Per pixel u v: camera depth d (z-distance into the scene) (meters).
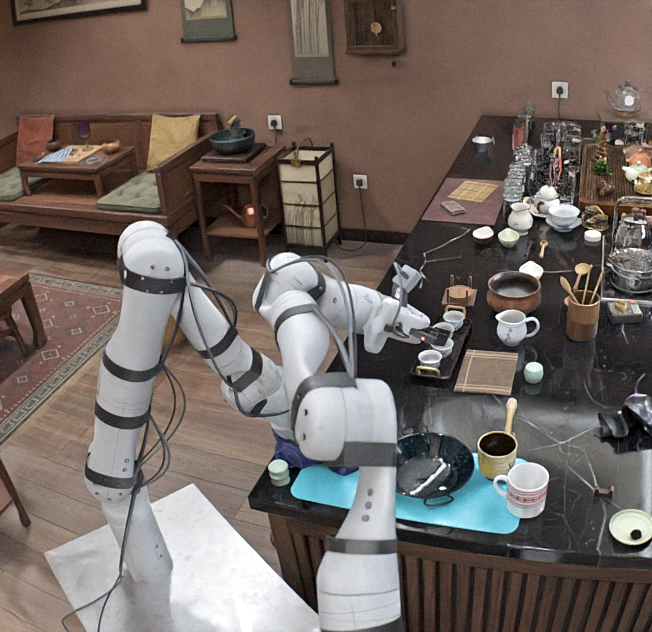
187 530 1.335
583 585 1.213
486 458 1.338
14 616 1.841
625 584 1.182
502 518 1.281
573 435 1.488
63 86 4.712
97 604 1.131
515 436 1.506
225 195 4.522
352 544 0.690
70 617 1.879
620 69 3.559
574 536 1.215
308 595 1.479
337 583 0.673
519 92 3.783
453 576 1.316
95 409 1.037
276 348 3.391
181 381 3.160
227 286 4.001
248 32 4.122
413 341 1.171
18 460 2.609
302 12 3.962
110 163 4.203
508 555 1.225
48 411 2.936
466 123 3.947
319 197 4.040
